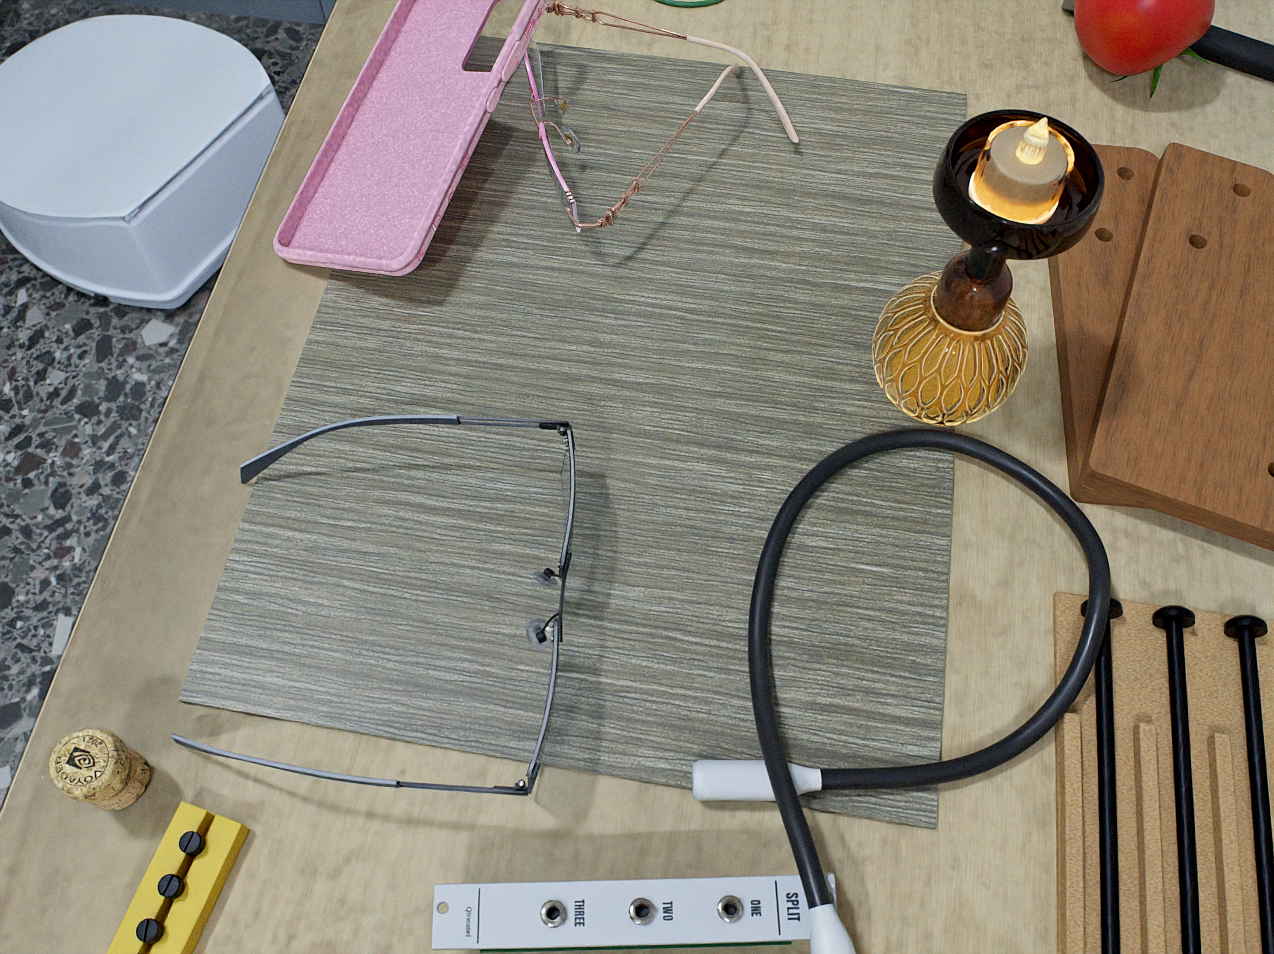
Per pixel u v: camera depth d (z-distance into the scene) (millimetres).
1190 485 437
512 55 510
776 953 382
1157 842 387
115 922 386
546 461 466
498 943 359
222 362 492
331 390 482
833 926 350
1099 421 450
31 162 1470
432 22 550
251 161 1523
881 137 548
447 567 444
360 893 391
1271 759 407
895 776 397
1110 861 383
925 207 528
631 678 423
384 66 549
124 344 1535
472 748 411
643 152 543
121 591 442
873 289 506
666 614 435
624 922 362
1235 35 565
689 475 463
